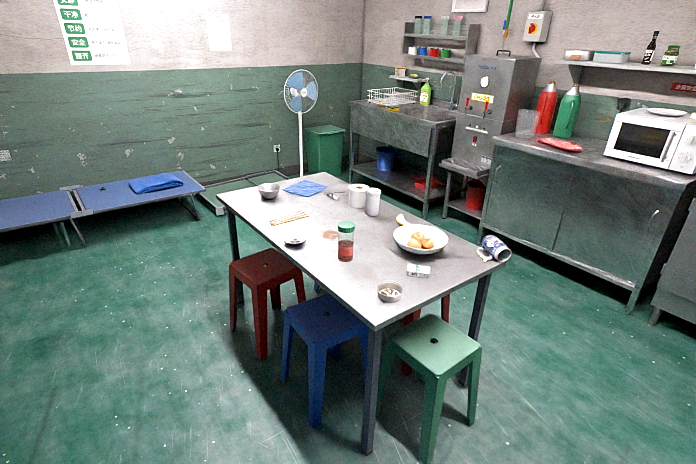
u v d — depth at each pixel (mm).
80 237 3202
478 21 3597
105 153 3651
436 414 1653
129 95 3595
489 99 3218
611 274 2719
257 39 4066
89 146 3561
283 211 2184
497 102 3171
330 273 1660
